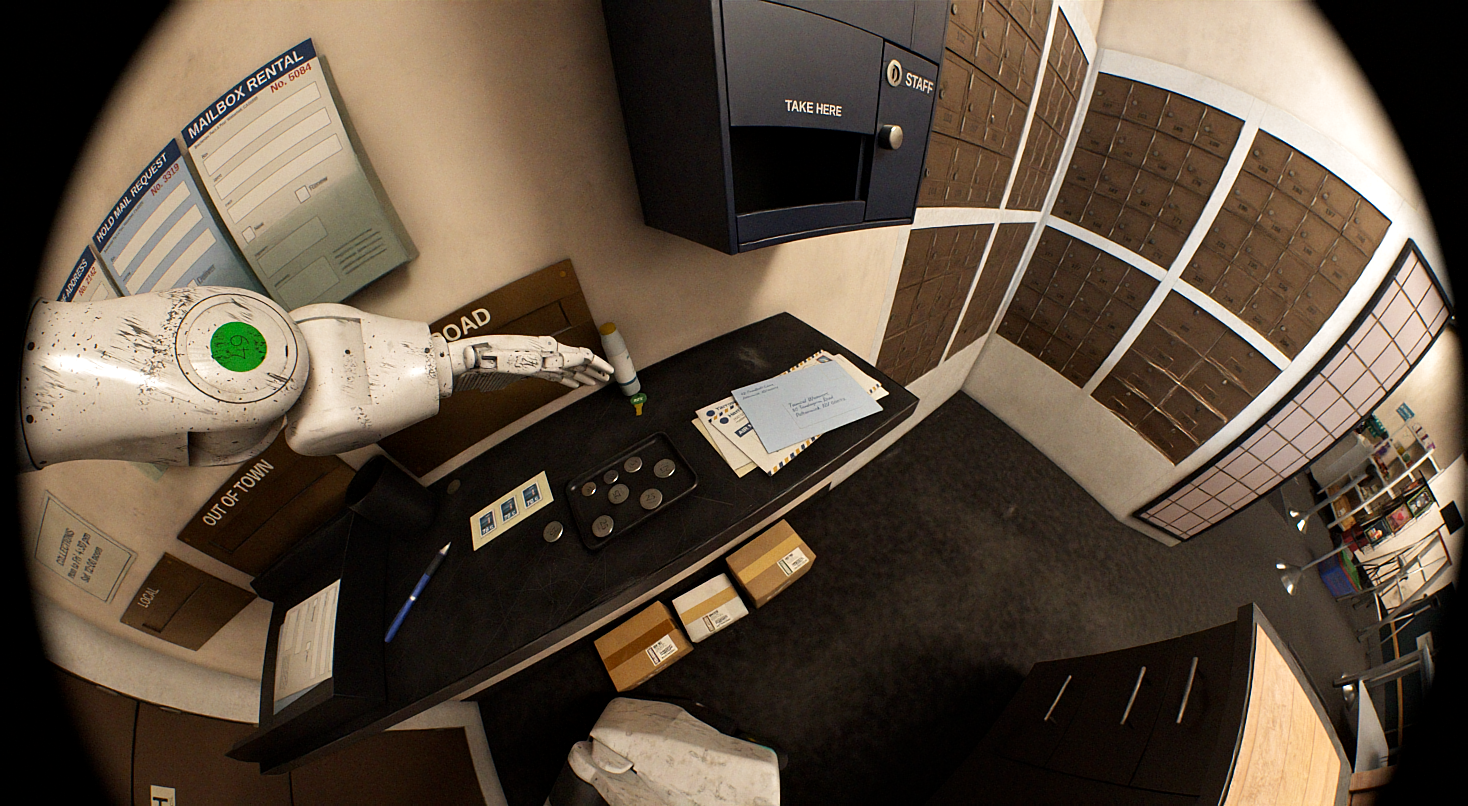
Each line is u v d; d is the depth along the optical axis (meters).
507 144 0.183
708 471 0.335
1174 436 0.784
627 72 0.169
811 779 0.750
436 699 0.193
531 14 0.110
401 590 0.248
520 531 0.298
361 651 0.173
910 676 0.929
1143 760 0.216
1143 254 0.648
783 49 0.116
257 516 0.170
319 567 0.247
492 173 0.193
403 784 0.398
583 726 0.869
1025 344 1.334
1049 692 0.610
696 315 0.450
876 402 0.377
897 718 0.844
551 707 0.904
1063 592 1.003
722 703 0.933
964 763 0.637
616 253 0.323
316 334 0.103
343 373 0.120
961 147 0.464
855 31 0.117
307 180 0.086
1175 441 0.785
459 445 0.342
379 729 0.164
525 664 0.897
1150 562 0.966
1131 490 1.044
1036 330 1.244
